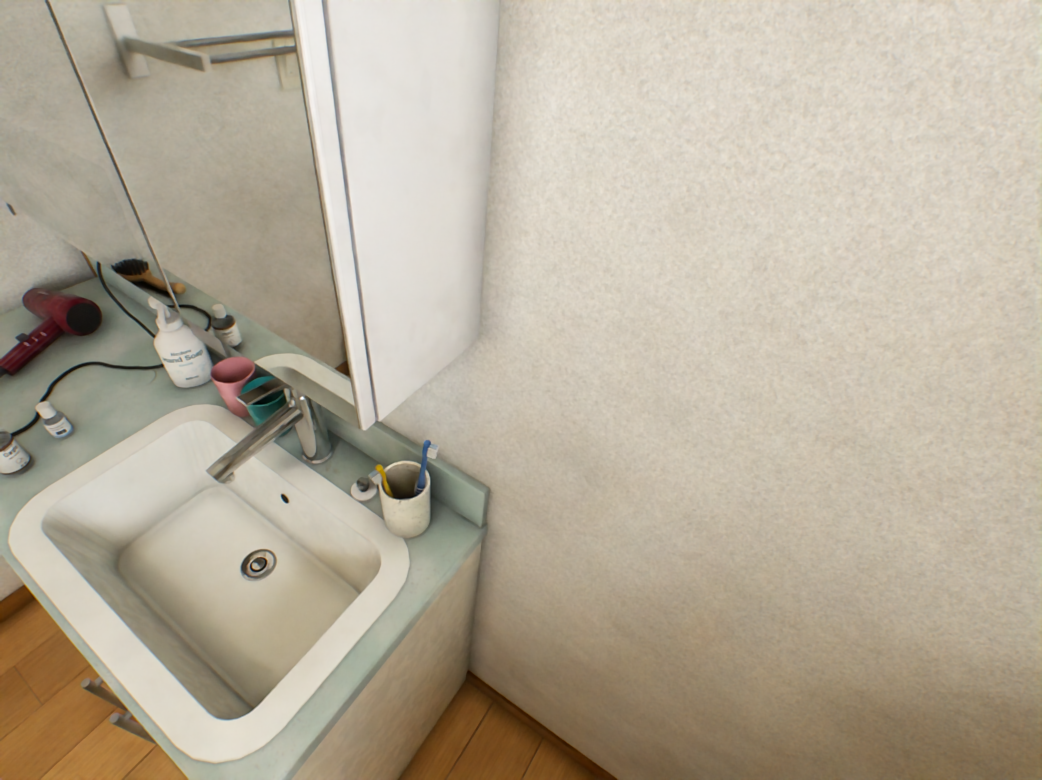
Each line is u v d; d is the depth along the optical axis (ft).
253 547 2.783
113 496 2.564
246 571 2.673
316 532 2.638
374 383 1.347
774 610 1.716
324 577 2.702
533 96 1.173
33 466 2.484
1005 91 0.738
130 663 1.880
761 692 2.043
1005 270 0.862
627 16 0.972
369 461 2.733
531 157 1.267
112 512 2.581
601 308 1.414
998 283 0.878
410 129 1.036
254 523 2.891
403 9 0.881
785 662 1.844
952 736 1.575
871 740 1.821
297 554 2.781
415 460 2.468
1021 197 0.796
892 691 1.615
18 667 4.080
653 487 1.708
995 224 0.835
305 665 1.950
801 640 1.726
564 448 1.854
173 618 2.457
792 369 1.200
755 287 1.140
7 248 3.275
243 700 2.220
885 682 1.610
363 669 1.975
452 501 2.498
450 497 2.485
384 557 2.322
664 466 1.624
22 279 3.426
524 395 1.810
